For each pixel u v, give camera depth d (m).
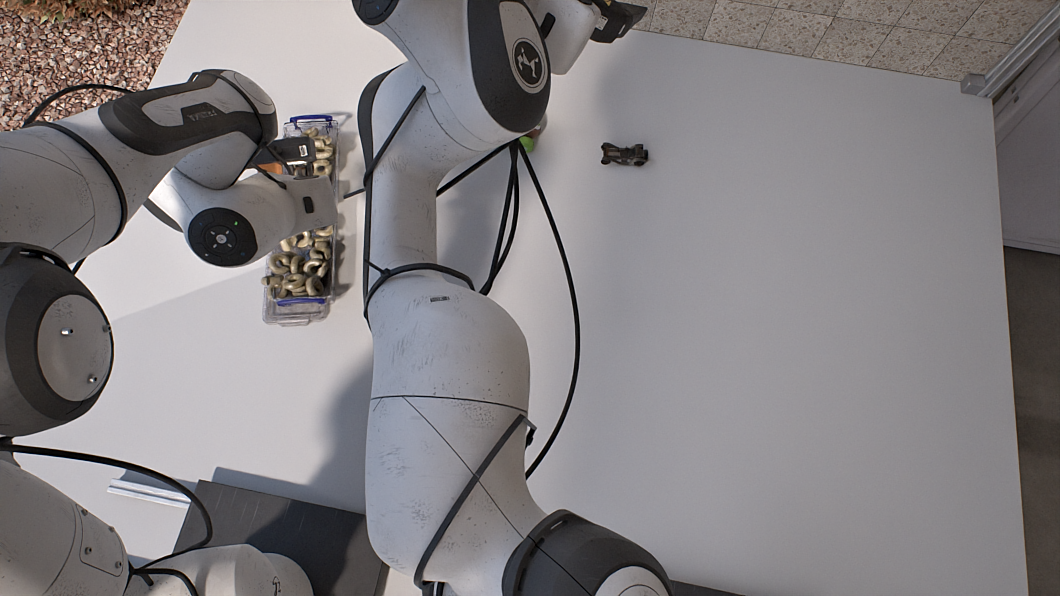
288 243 1.134
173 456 1.030
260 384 1.072
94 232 0.539
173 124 0.610
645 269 1.151
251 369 1.081
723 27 1.294
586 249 1.164
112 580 0.511
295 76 1.294
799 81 1.299
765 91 1.289
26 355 0.390
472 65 0.496
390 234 0.547
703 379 1.081
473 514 0.415
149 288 1.131
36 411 0.401
